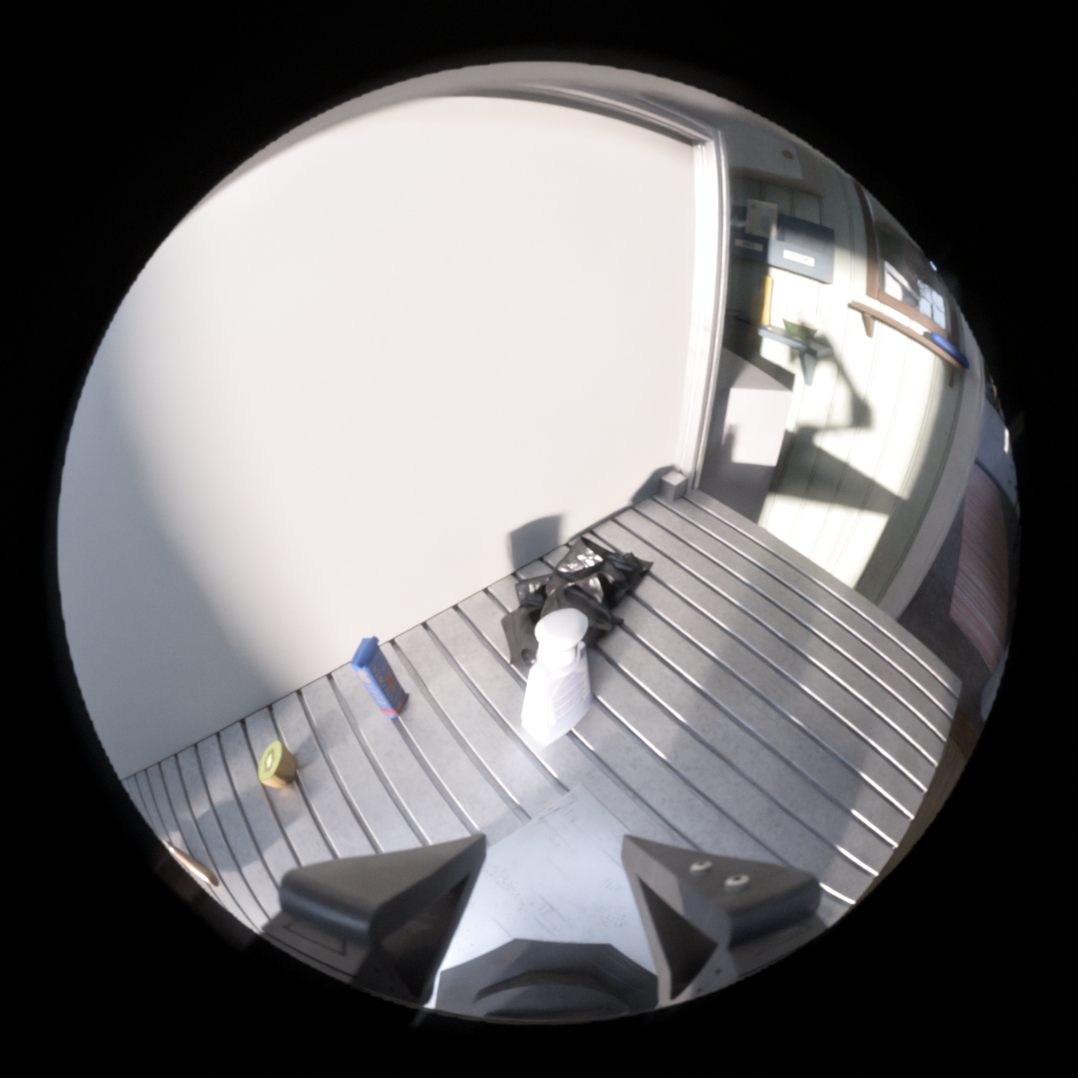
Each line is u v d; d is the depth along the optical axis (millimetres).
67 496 158
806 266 840
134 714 296
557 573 546
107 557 232
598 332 492
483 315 389
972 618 1216
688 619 552
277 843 311
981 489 2170
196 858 241
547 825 351
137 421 215
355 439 377
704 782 381
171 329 200
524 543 612
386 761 410
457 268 343
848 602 550
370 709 460
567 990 162
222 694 394
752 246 946
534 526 607
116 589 250
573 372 504
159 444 242
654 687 478
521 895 293
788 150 513
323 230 245
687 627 542
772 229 892
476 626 558
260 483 332
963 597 1331
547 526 625
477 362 417
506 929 264
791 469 1309
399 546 476
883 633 501
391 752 419
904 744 351
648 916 75
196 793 327
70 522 172
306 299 274
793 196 757
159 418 232
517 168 303
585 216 382
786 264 892
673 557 644
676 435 721
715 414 838
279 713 443
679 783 384
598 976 209
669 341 582
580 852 327
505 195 318
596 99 248
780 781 366
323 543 409
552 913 278
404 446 416
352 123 175
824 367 1034
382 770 412
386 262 299
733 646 513
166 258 147
